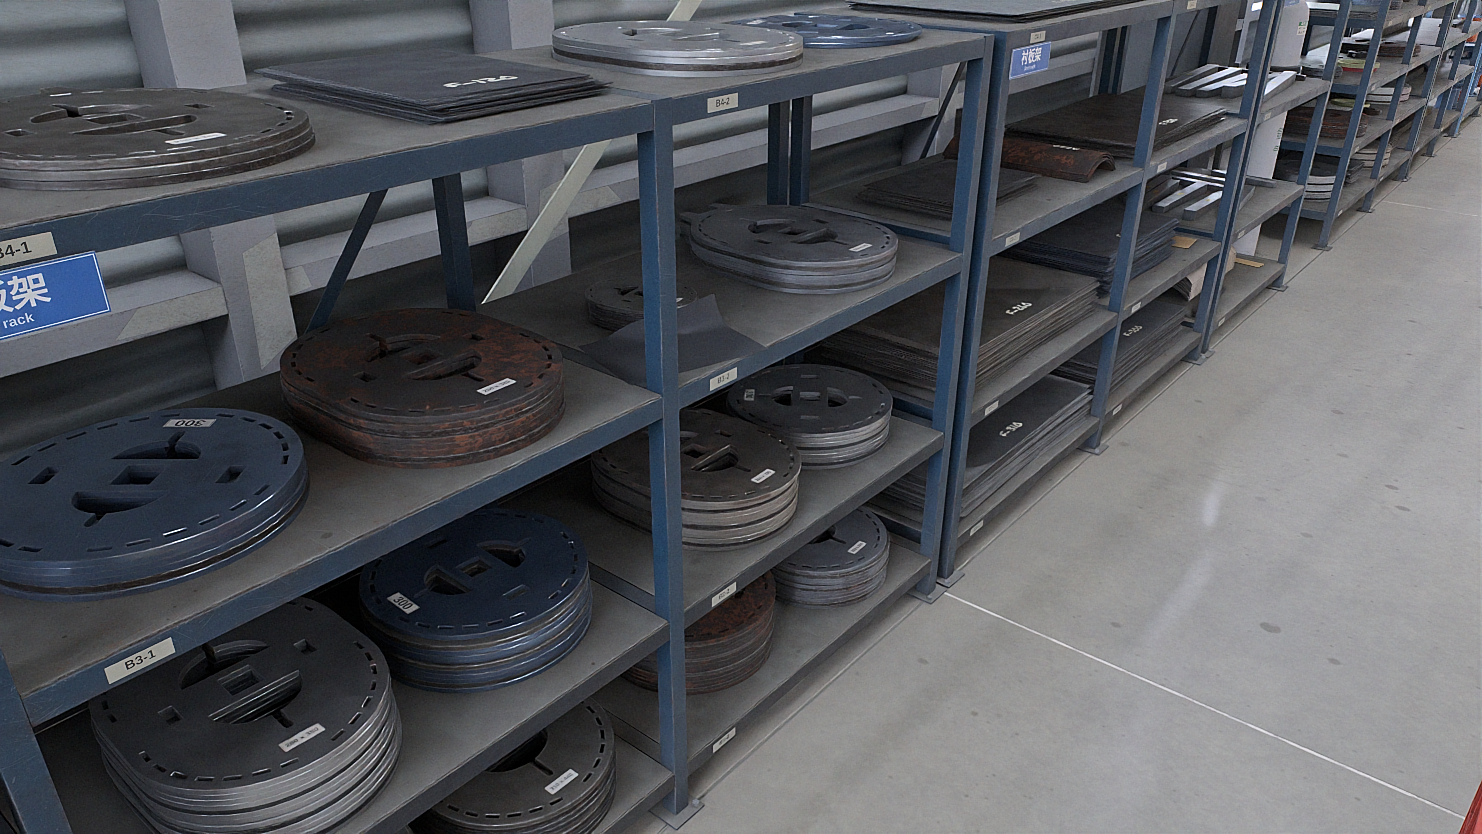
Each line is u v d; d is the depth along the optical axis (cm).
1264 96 433.5
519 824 194.7
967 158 244.8
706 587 214.5
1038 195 302.4
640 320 204.1
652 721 235.9
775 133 277.5
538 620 187.8
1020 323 311.0
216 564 135.2
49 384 239.4
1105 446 379.7
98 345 228.4
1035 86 535.5
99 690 120.9
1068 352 328.6
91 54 228.4
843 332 312.3
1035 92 576.1
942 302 326.8
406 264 303.7
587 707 222.4
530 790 201.5
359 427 158.6
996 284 342.1
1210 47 513.9
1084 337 335.9
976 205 258.6
